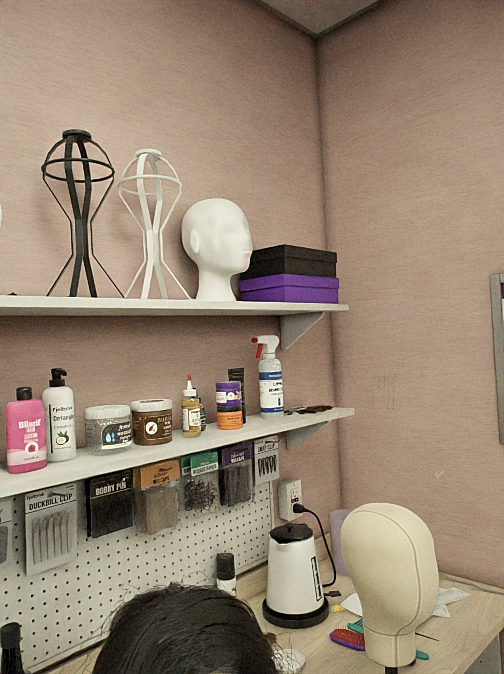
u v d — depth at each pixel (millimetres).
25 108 1172
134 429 1221
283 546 1403
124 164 1346
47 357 1180
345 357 1900
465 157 1588
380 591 969
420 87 1680
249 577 1561
